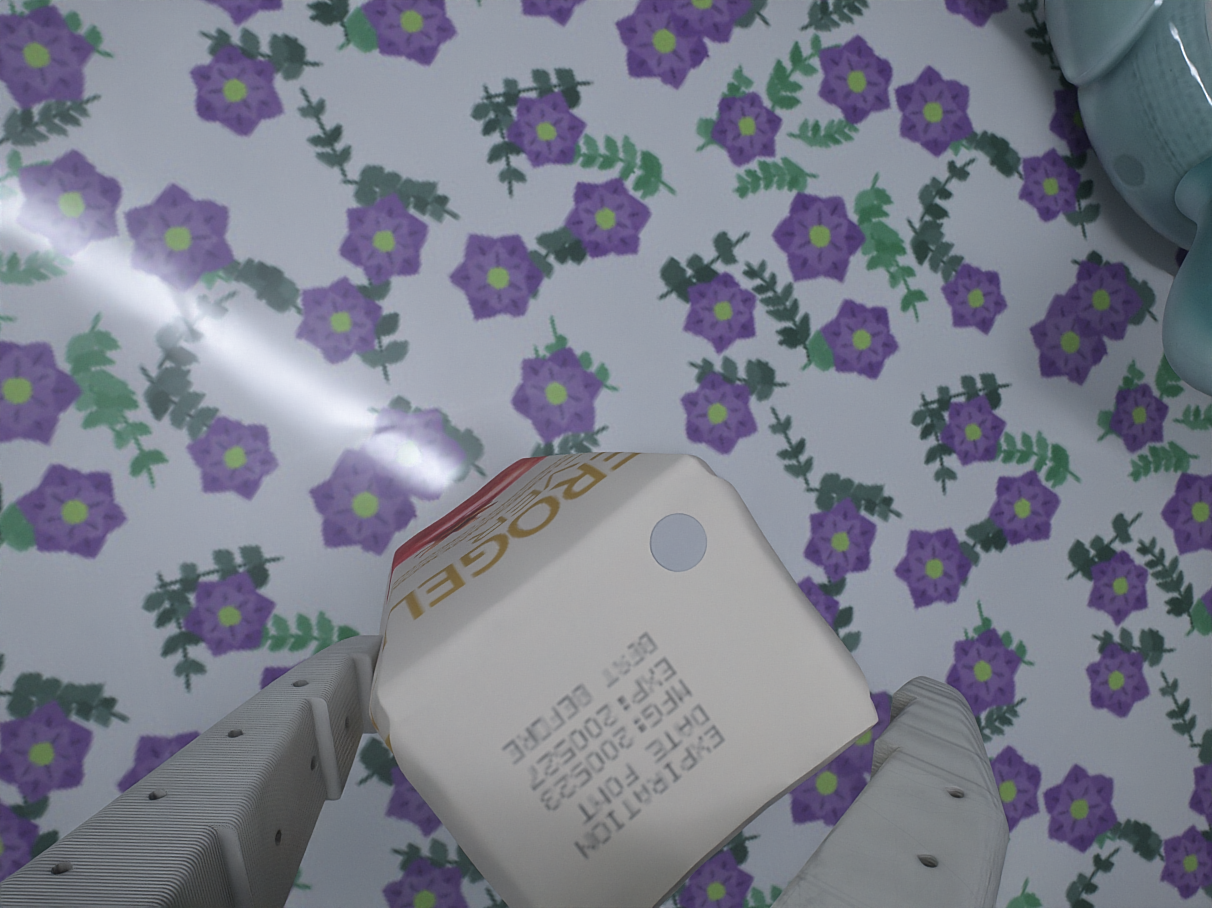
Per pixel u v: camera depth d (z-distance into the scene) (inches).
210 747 3.66
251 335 7.14
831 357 8.11
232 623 7.09
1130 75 7.35
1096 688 8.60
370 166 7.34
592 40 7.72
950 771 3.47
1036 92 8.55
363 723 4.50
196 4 7.10
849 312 8.15
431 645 3.39
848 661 3.66
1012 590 8.44
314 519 7.22
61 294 6.88
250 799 3.39
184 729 7.01
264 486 7.15
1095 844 8.57
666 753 3.49
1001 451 8.43
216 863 3.25
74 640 6.87
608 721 3.44
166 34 7.05
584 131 7.69
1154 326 8.78
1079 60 7.66
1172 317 6.27
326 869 7.20
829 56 8.14
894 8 8.28
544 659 3.42
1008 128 8.49
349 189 7.31
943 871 3.00
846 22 8.18
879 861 3.04
